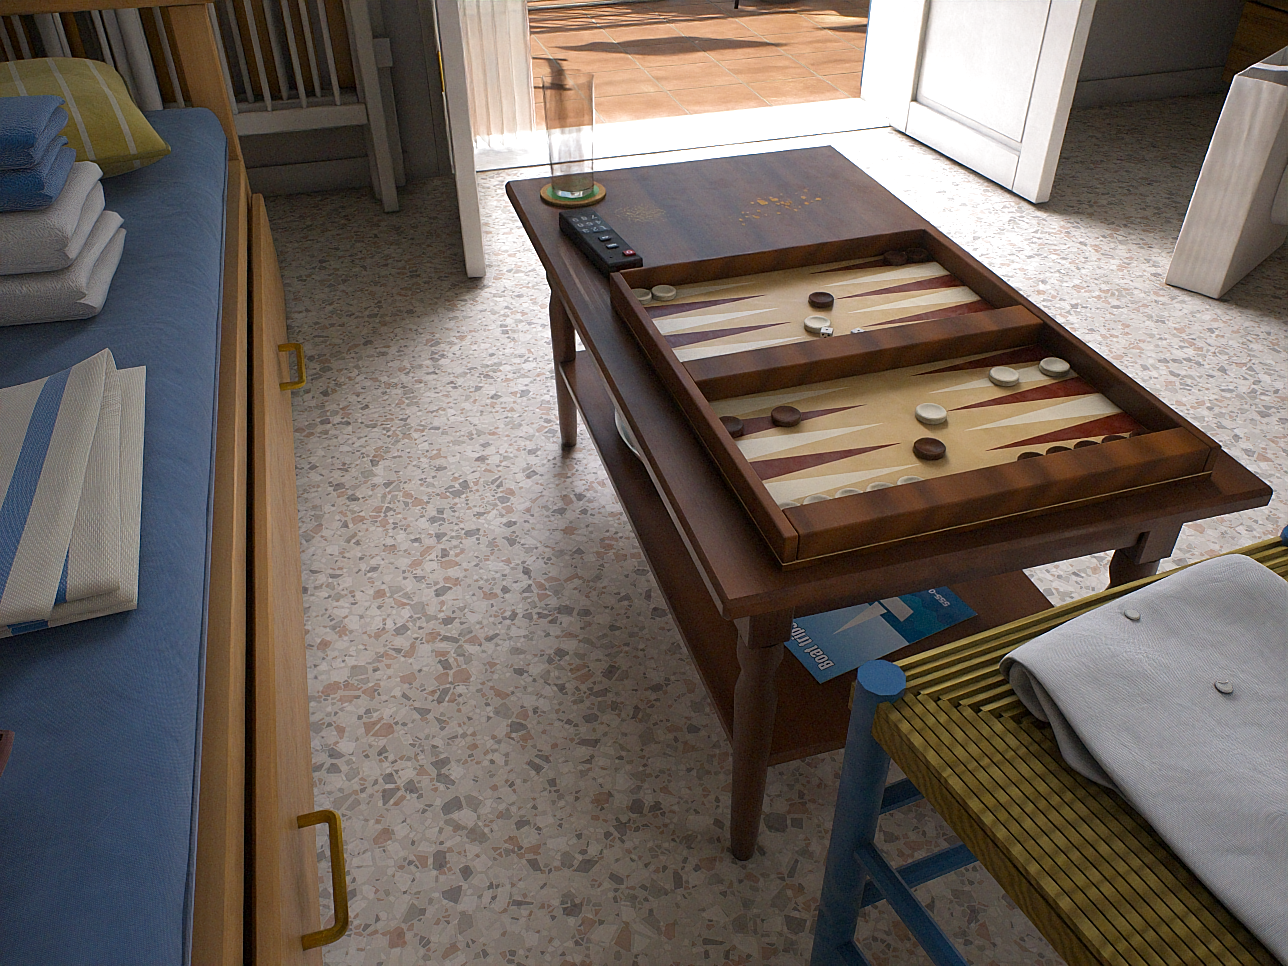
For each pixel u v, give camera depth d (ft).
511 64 8.671
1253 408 5.823
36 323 3.827
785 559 2.679
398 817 3.744
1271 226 7.094
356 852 3.633
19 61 5.239
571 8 13.213
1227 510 2.963
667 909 3.456
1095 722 2.079
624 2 13.360
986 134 8.435
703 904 3.470
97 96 4.818
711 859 3.602
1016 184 8.170
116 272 4.176
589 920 3.427
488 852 3.629
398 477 5.363
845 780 2.422
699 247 4.283
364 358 6.322
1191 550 4.874
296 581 4.295
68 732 2.340
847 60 11.296
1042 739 2.150
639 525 4.211
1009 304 3.696
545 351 6.377
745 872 3.562
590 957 3.328
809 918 3.428
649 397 3.377
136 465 3.048
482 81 8.698
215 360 3.951
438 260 7.404
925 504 2.739
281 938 2.552
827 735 3.361
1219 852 1.889
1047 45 7.556
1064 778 2.070
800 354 3.367
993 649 2.344
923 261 4.096
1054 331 3.489
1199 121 9.625
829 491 2.932
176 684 2.550
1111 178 8.543
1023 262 7.316
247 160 8.190
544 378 6.126
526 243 7.624
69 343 3.696
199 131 5.566
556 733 4.040
